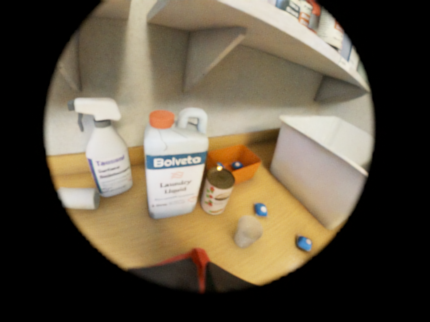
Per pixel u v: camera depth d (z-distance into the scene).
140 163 0.491
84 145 0.388
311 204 0.417
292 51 0.324
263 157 0.668
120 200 0.361
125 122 0.419
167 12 0.198
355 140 0.636
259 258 0.293
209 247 0.304
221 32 0.253
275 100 0.706
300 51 0.292
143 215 0.341
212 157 0.511
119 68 0.346
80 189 0.307
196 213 0.375
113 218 0.314
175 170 0.277
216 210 0.369
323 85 0.833
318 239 0.339
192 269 0.068
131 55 0.345
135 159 0.474
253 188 0.489
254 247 0.316
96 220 0.297
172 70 0.412
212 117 0.568
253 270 0.268
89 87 0.331
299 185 0.456
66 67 0.216
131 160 0.469
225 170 0.391
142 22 0.320
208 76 0.475
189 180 0.305
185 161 0.275
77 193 0.293
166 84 0.424
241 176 0.468
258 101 0.650
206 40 0.301
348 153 0.663
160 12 0.202
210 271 0.071
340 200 0.331
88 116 0.360
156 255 0.268
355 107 0.788
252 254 0.300
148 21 0.294
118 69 0.346
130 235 0.291
